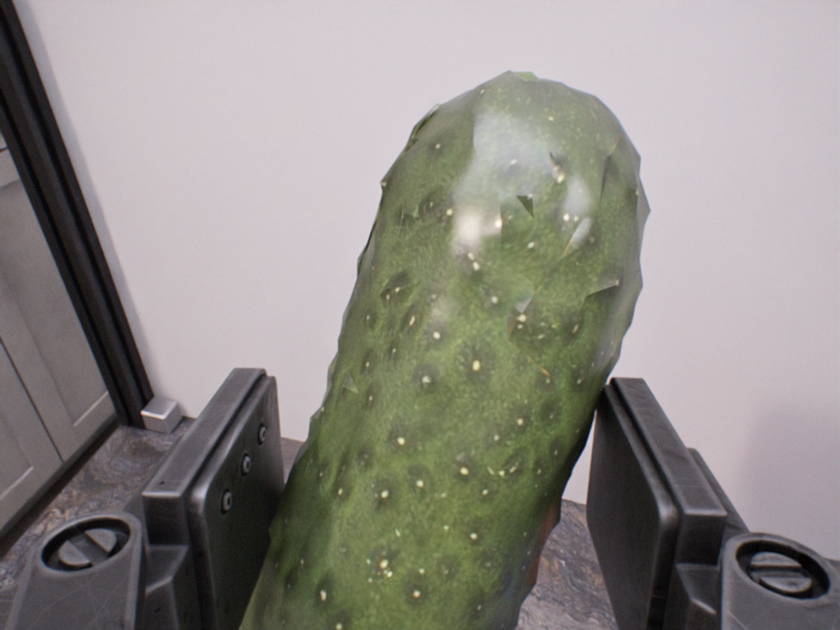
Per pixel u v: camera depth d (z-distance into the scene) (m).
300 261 0.365
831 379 0.316
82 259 0.387
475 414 0.096
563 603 0.364
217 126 0.329
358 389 0.107
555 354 0.097
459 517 0.097
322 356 0.405
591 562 0.383
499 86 0.103
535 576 0.116
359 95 0.298
